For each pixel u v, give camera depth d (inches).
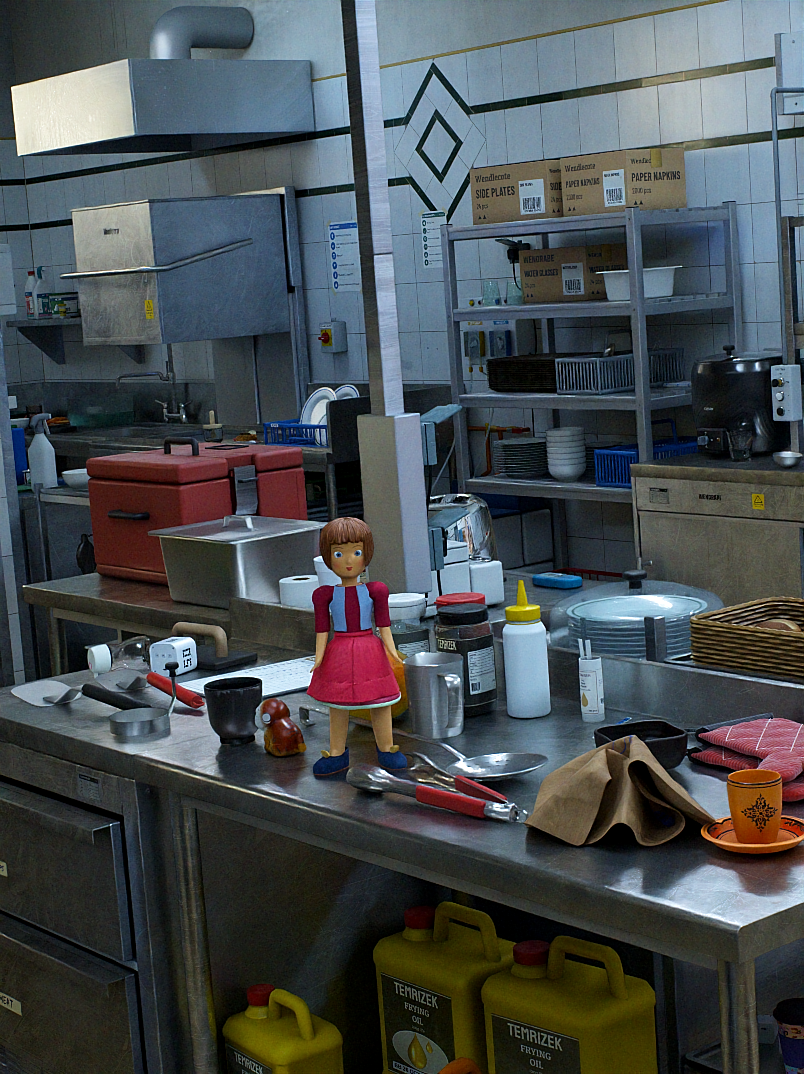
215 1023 118.12
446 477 317.14
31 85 331.51
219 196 327.40
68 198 397.57
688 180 267.91
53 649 179.86
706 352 269.83
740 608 124.30
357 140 133.32
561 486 264.93
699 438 239.93
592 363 264.73
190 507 169.82
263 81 323.43
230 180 352.35
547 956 117.83
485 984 117.84
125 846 120.28
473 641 118.69
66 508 267.25
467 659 118.70
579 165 259.79
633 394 256.15
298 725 120.52
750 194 259.86
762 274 260.19
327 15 324.47
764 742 101.49
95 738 121.03
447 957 121.90
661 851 90.39
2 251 262.32
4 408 260.37
